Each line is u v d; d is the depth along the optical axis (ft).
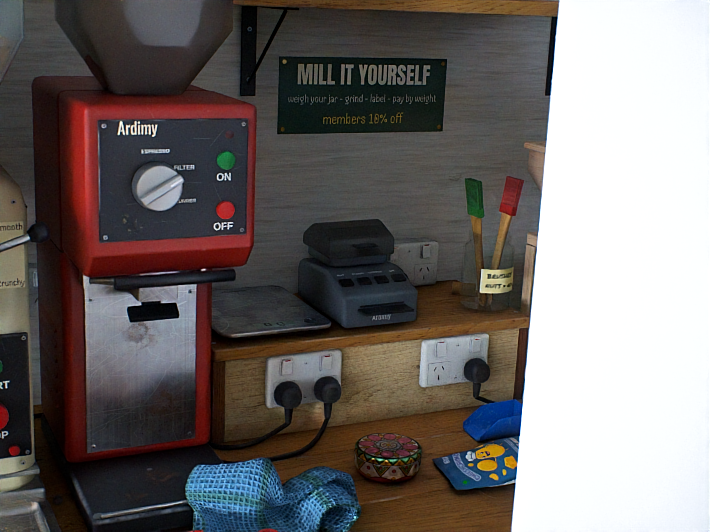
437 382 5.375
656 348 2.641
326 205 5.751
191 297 4.445
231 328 4.956
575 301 2.936
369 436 4.795
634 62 2.649
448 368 5.382
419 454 4.656
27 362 4.017
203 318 4.500
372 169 5.816
